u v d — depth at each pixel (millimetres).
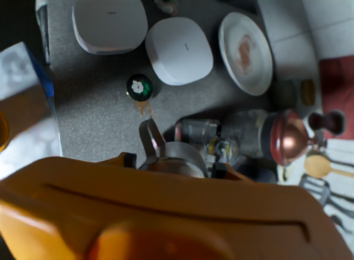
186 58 260
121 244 54
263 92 320
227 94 326
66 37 266
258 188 77
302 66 262
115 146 299
